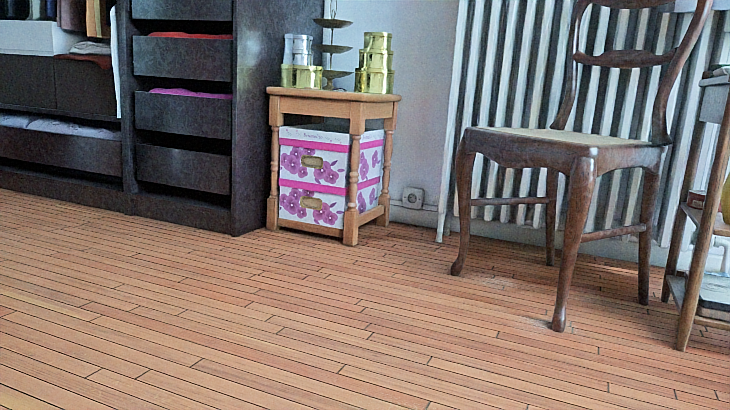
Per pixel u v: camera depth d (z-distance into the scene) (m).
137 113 1.938
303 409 0.912
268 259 1.653
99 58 1.960
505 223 2.040
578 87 1.694
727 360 1.194
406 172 2.174
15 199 2.163
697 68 1.545
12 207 2.042
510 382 1.042
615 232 1.325
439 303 1.403
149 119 1.921
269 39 1.864
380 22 2.103
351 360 1.084
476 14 1.759
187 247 1.714
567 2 1.647
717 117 1.189
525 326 1.299
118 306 1.257
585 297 1.516
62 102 2.091
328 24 1.956
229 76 1.756
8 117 2.275
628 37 1.777
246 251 1.714
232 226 1.848
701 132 1.404
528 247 1.976
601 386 1.050
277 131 1.892
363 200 1.997
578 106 1.875
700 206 1.348
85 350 1.053
